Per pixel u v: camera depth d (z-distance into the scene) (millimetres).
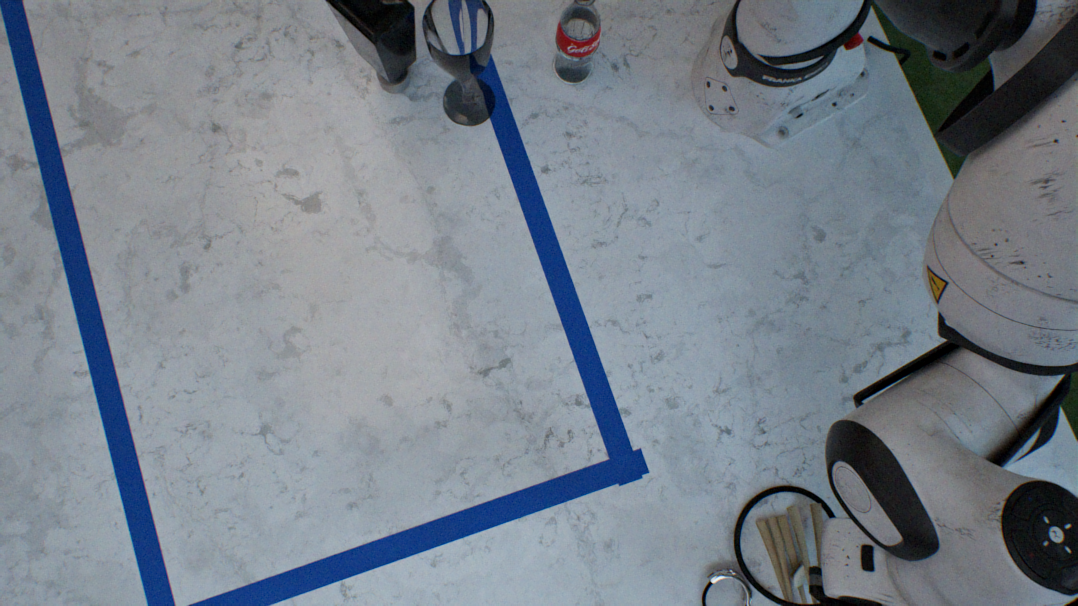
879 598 597
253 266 909
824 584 621
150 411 877
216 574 845
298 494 861
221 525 854
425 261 910
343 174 930
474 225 918
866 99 948
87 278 906
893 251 913
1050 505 486
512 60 957
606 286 905
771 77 817
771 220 920
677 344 892
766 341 893
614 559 848
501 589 842
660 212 921
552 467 866
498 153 935
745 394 881
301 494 861
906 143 938
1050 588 472
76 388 882
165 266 909
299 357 889
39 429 873
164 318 897
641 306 900
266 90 950
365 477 864
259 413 877
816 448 870
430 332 894
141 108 945
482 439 872
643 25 966
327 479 864
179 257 911
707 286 905
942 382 574
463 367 887
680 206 923
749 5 766
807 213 921
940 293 410
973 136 354
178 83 951
